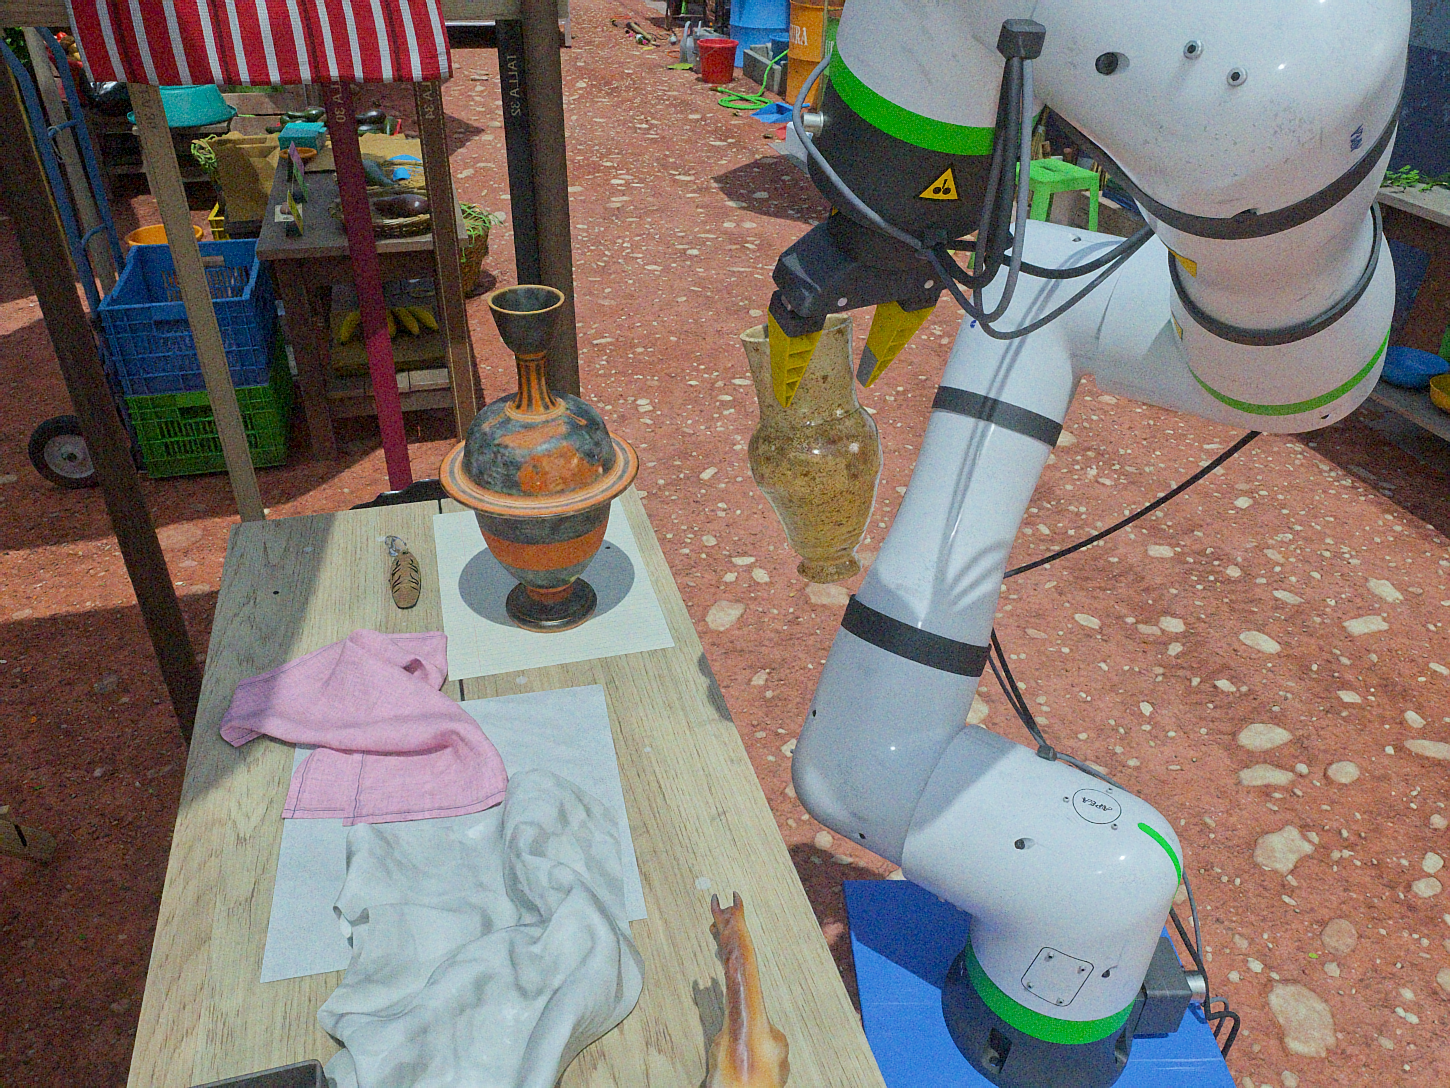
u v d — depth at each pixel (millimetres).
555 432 930
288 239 2672
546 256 1472
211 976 725
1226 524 2783
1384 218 2844
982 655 860
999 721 2142
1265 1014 1613
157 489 2829
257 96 5070
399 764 890
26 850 1712
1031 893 773
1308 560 2647
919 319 657
